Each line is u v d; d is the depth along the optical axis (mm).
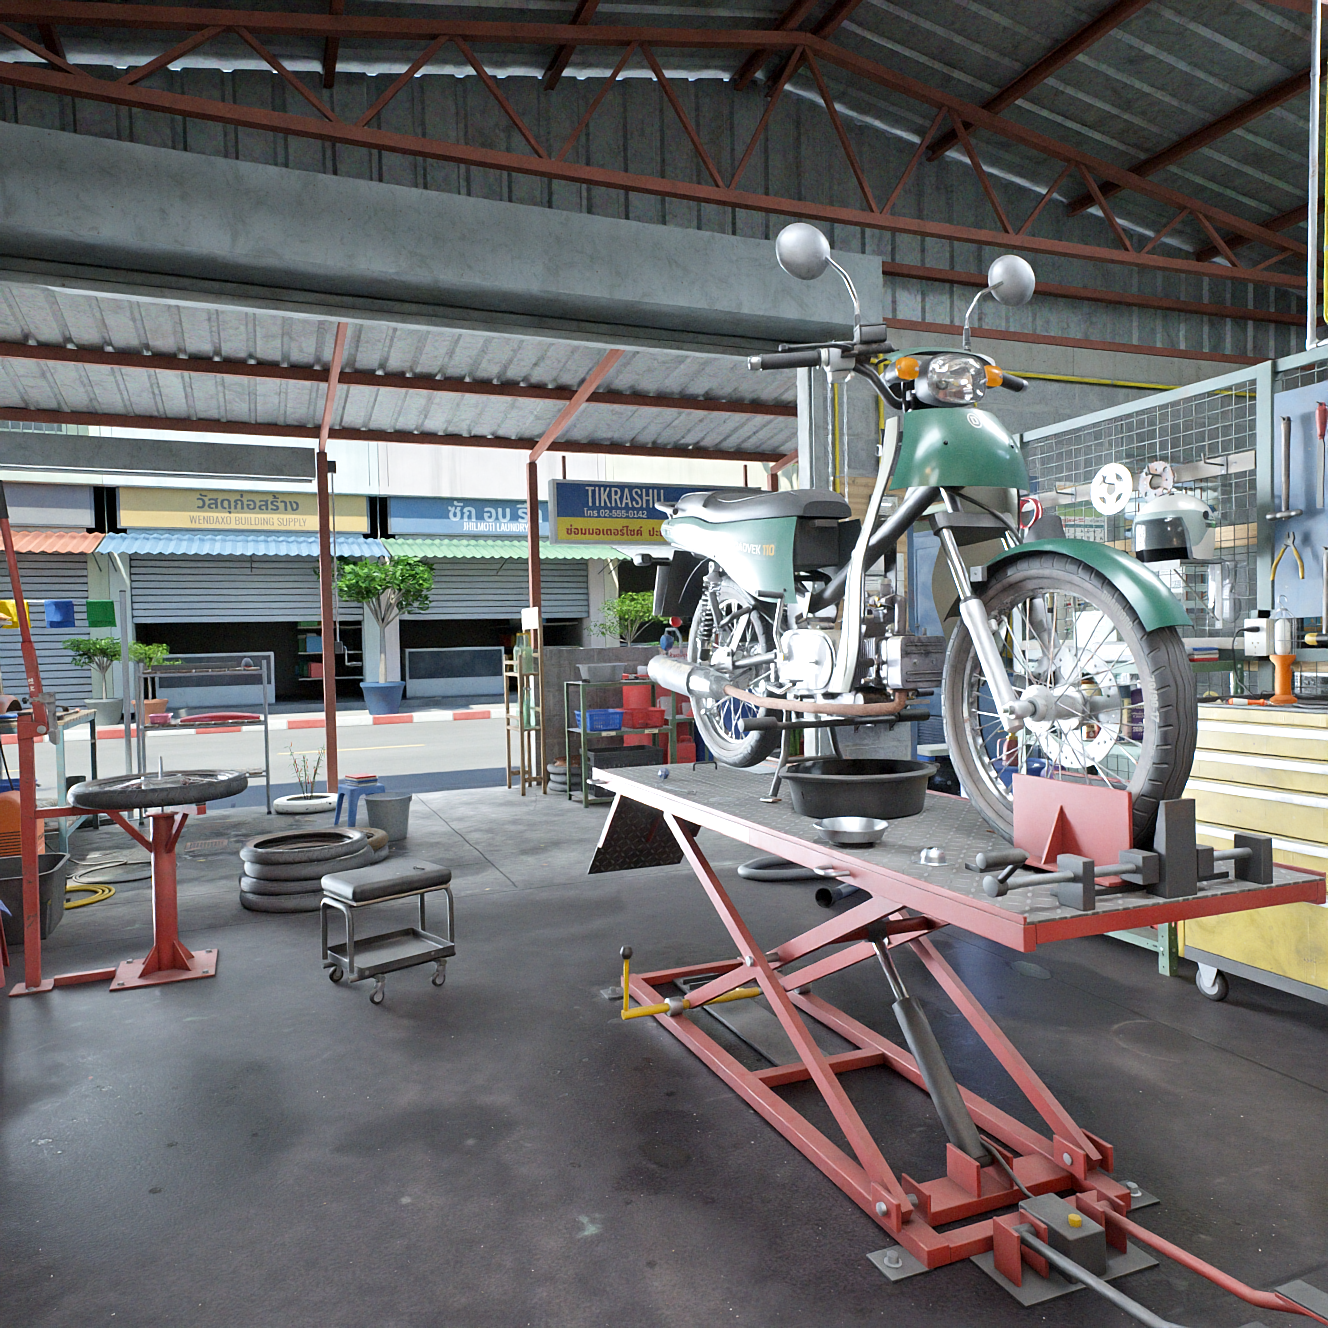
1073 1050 2703
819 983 3253
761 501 2528
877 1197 1883
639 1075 2598
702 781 2910
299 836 4791
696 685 2692
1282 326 6403
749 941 2406
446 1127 2350
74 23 3495
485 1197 2052
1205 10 4228
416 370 6402
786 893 4403
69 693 15175
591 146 4675
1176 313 6068
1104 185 5525
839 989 3194
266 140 4151
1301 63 4465
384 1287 1780
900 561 5201
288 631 20163
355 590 15219
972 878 1683
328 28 3764
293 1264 1855
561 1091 2518
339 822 6500
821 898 4205
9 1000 3324
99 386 6321
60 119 3886
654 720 7034
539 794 7483
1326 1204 1985
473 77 4466
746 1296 1729
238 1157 2246
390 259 3928
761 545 2490
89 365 6019
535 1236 1914
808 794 2260
